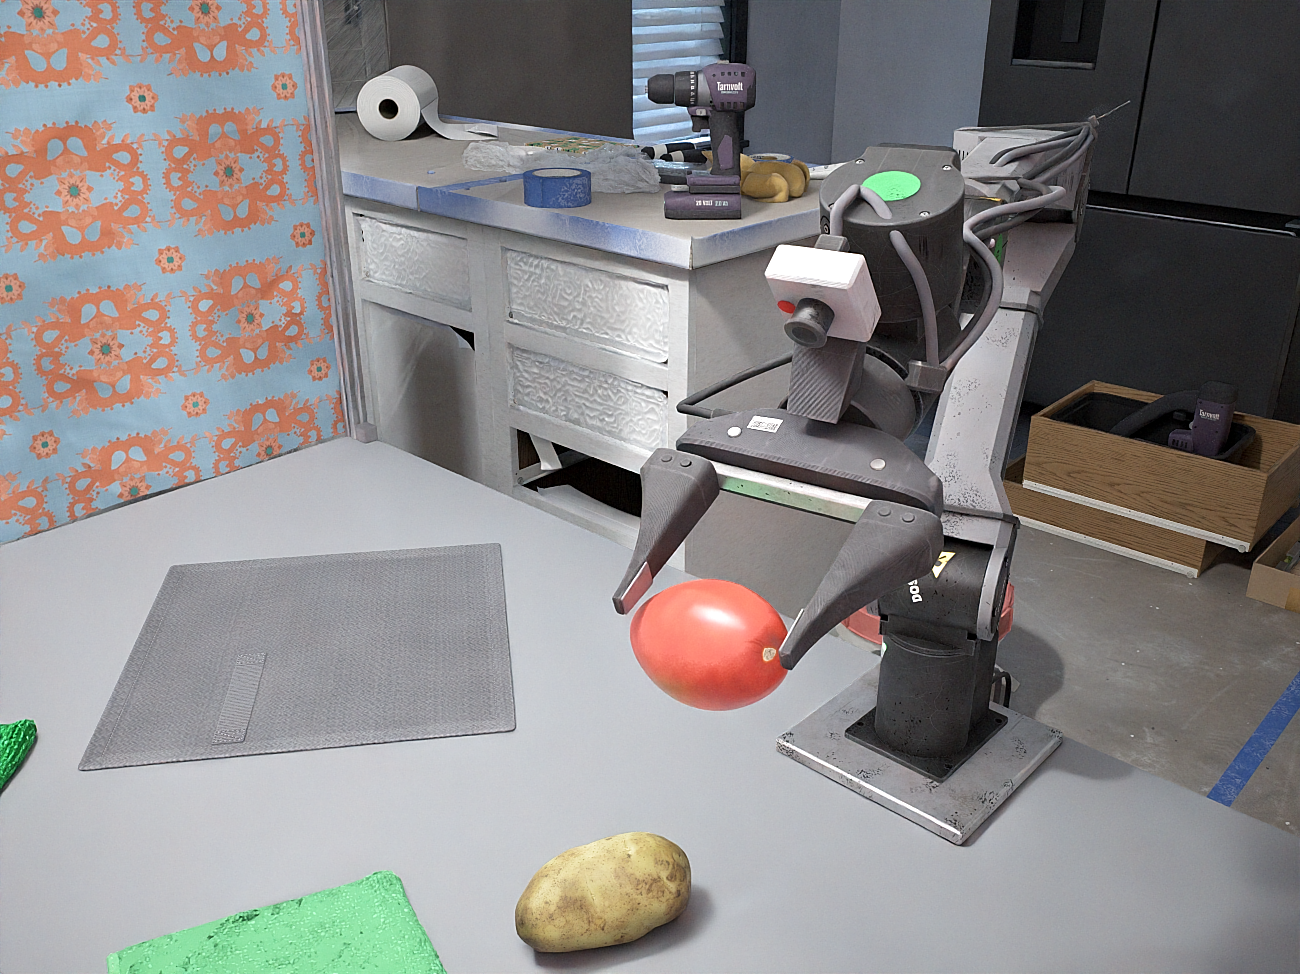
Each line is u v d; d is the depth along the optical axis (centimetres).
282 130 121.8
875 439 46.6
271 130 120.9
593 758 82.0
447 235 210.2
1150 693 225.9
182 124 113.4
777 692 89.4
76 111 106.7
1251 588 258.8
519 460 222.4
